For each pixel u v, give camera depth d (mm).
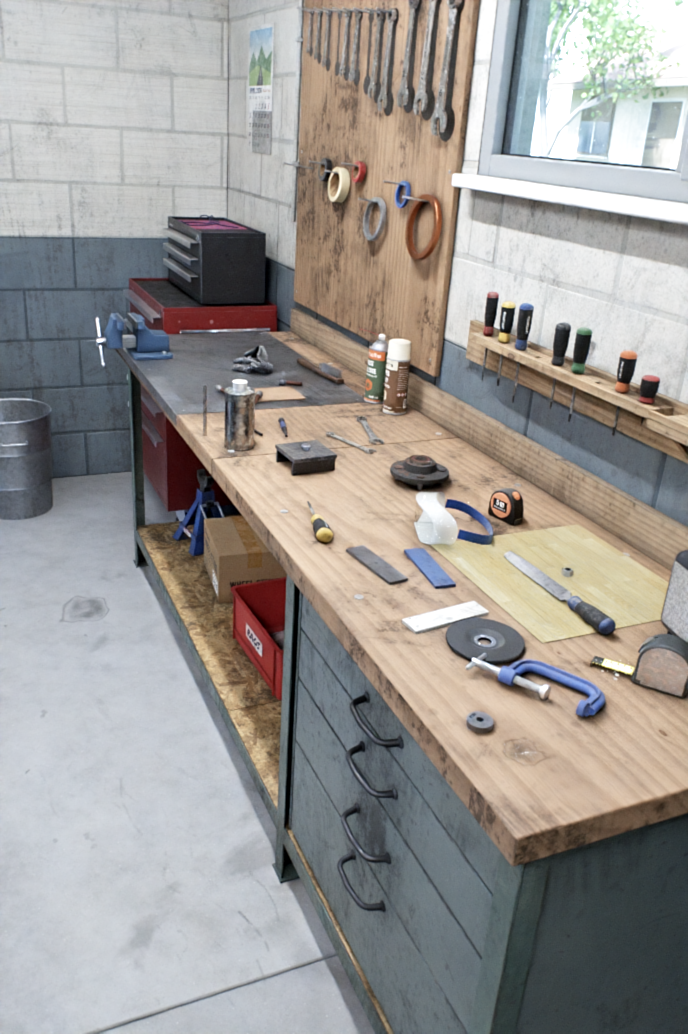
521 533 1805
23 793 2305
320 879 1854
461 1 2118
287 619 1833
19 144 3653
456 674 1323
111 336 2860
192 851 2157
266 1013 1777
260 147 3576
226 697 2472
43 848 2138
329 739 1709
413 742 1363
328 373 2803
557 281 1948
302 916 2000
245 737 2317
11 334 3935
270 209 3567
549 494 2016
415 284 2490
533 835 1029
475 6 2089
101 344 2882
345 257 2901
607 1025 1357
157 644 2990
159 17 3671
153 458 3843
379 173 2616
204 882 2072
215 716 2649
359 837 1619
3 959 1854
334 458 2055
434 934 1370
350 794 1637
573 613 1512
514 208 2062
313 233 3127
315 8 2775
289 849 2003
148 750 2490
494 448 2202
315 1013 1784
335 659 1631
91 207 3857
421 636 1417
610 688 1314
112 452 4336
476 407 2307
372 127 2624
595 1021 1338
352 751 1534
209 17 3746
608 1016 1347
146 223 3974
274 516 1813
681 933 1335
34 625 3054
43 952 1875
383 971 1583
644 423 1716
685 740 1209
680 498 1680
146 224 3975
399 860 1463
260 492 1926
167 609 3206
